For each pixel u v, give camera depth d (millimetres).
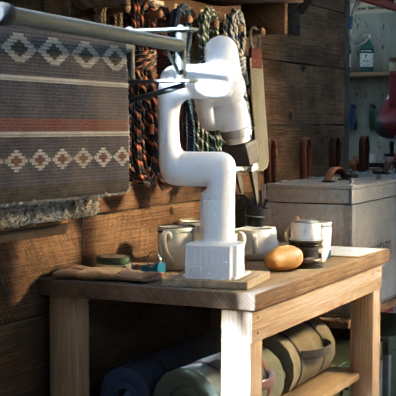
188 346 3180
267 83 4000
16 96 2005
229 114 2866
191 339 3267
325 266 3001
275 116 4073
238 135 2878
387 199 3861
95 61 2246
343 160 4738
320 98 4475
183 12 3025
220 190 2650
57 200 2147
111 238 3077
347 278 3132
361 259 3181
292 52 4207
